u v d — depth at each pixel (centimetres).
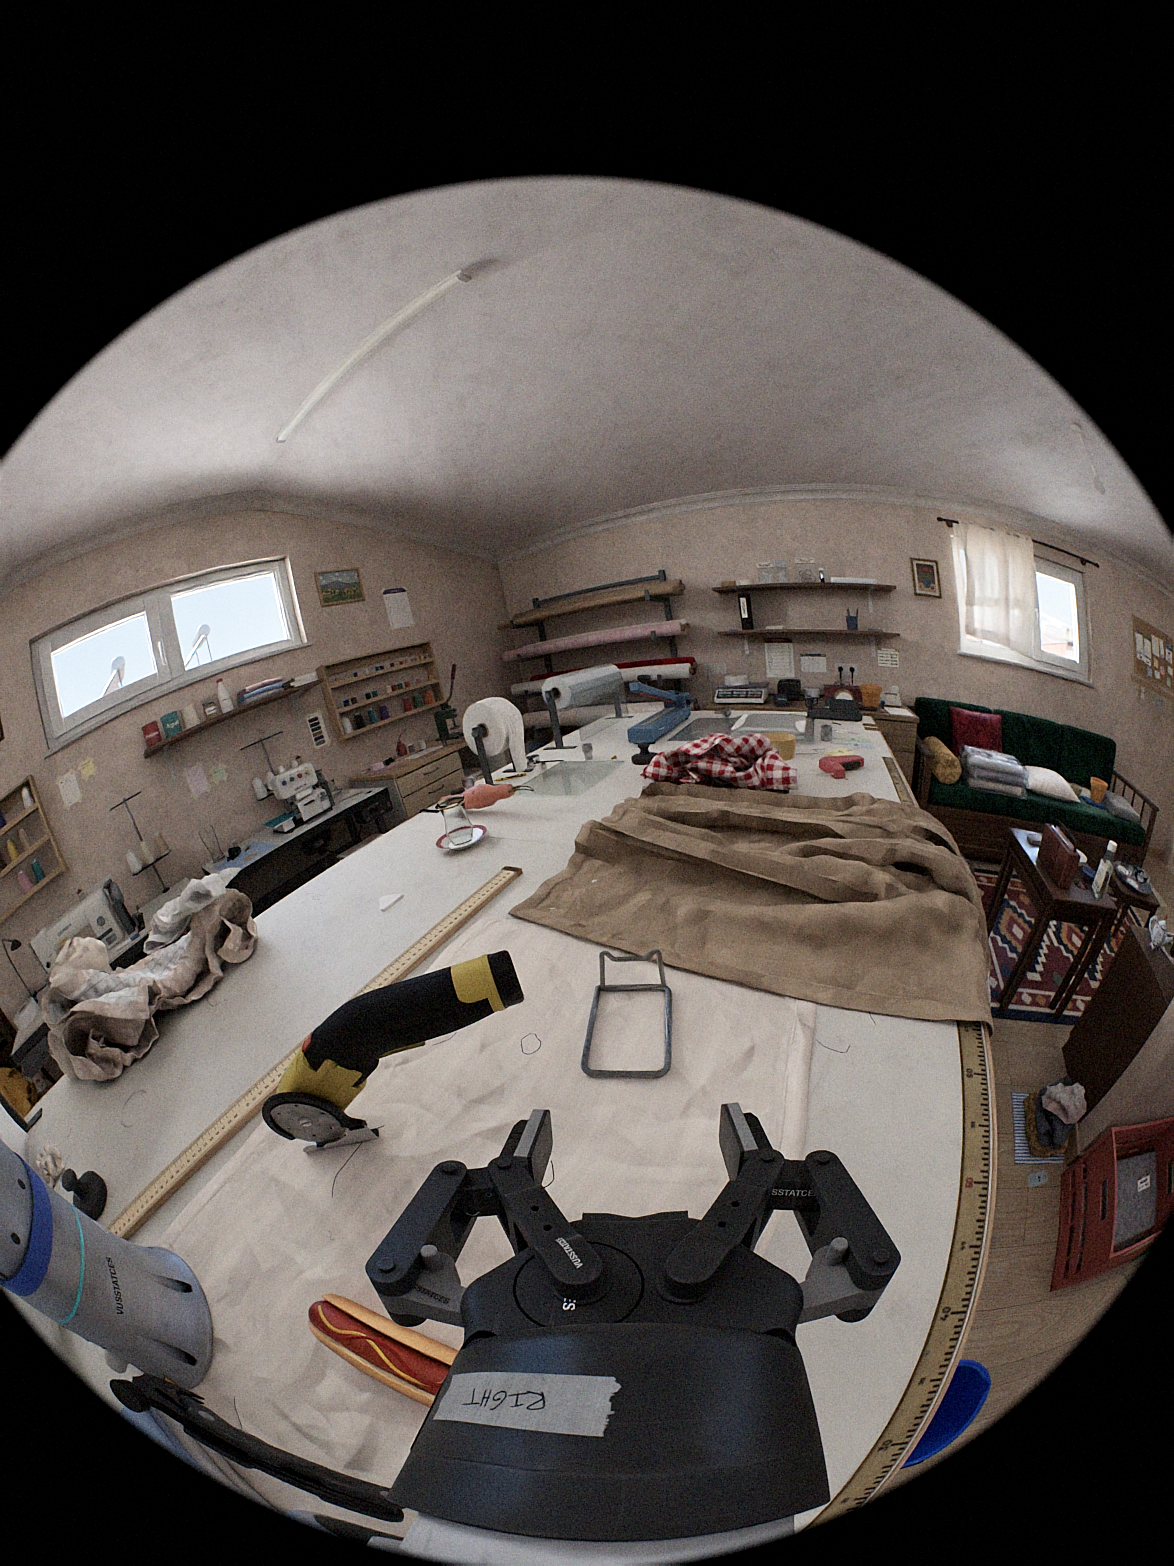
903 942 34.3
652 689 121.5
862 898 40.3
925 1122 20.5
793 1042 30.8
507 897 60.4
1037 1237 29.3
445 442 139.6
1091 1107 41.3
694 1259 6.9
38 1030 64.6
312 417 90.9
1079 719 124.3
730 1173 12.9
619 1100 30.3
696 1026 35.0
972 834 164.9
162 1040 41.9
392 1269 7.2
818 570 198.8
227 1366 8.3
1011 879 149.3
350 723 235.9
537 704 371.0
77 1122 25.8
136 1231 16.3
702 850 50.1
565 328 65.5
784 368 69.9
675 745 116.4
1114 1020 43.6
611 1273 7.5
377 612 232.6
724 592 239.2
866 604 193.3
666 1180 23.7
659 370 89.3
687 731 129.8
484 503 212.6
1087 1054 53.4
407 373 81.4
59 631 75.9
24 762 76.3
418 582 252.4
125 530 81.2
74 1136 23.5
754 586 210.5
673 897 51.9
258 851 162.1
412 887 68.9
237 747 178.6
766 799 69.6
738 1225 8.0
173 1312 9.4
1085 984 80.5
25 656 60.6
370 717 241.0
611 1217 9.8
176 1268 14.0
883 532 158.6
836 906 38.6
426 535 242.3
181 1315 9.8
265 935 63.9
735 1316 5.4
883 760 82.8
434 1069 35.8
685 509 217.6
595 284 39.9
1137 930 40.9
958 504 111.6
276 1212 22.6
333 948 56.7
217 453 79.5
